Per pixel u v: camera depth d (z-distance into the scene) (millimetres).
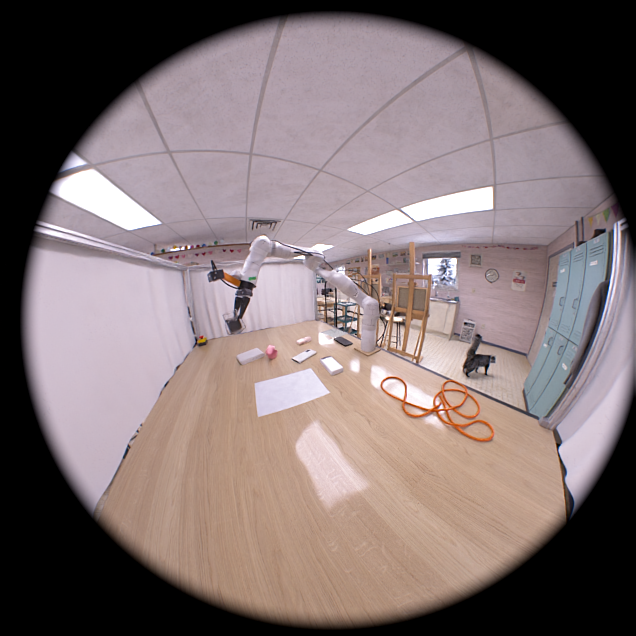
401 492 163
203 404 387
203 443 242
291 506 147
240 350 878
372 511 135
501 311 1809
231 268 1054
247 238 2381
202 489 124
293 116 319
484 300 2115
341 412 432
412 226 1991
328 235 2808
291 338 1102
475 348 1282
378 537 82
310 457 273
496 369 1344
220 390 485
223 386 514
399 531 84
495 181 452
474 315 2366
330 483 205
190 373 555
